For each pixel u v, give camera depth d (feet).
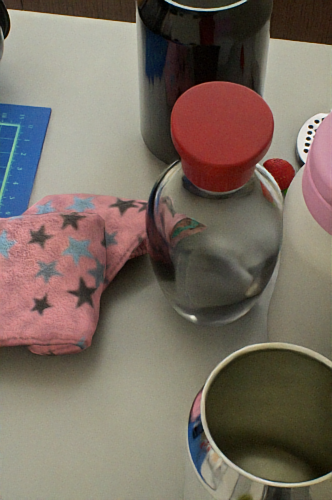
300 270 1.366
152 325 1.675
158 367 1.632
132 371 1.629
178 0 1.765
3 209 1.793
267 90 1.960
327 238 1.306
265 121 1.363
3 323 1.595
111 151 1.878
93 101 1.946
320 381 1.307
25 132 1.890
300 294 1.410
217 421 1.403
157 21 1.576
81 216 1.635
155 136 1.789
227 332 1.667
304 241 1.325
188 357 1.642
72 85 1.969
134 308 1.693
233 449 1.515
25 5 3.070
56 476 1.532
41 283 1.604
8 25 1.913
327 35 2.975
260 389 1.369
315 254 1.315
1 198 1.806
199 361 1.638
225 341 1.658
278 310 1.522
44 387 1.614
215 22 1.549
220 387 1.320
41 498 1.513
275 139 1.892
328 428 1.378
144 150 1.879
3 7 1.878
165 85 1.662
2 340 1.583
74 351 1.598
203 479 1.188
